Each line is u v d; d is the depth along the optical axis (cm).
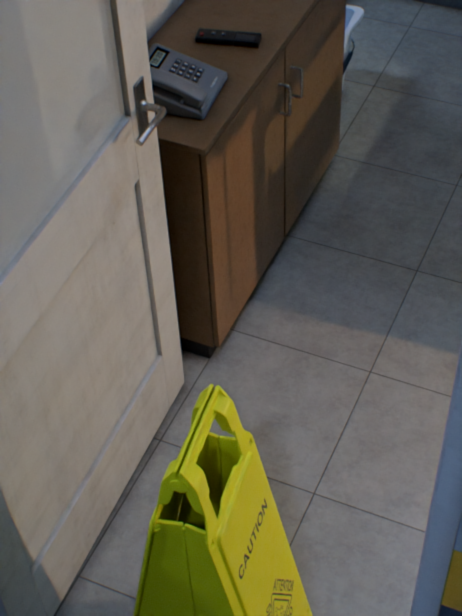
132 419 268.0
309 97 312.8
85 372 235.5
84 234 213.4
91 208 213.3
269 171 297.3
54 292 207.4
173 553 184.3
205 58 272.8
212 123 253.6
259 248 309.1
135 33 211.5
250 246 300.6
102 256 227.9
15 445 211.8
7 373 200.6
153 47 263.9
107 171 215.9
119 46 207.6
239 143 267.9
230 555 182.3
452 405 105.0
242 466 186.7
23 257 191.8
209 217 263.6
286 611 215.6
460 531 106.0
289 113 288.5
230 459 193.3
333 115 343.1
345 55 378.7
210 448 192.7
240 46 275.9
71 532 248.7
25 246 193.2
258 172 288.5
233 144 264.0
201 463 197.9
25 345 204.6
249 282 309.5
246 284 307.3
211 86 260.0
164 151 253.3
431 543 112.3
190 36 280.1
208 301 287.0
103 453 255.8
